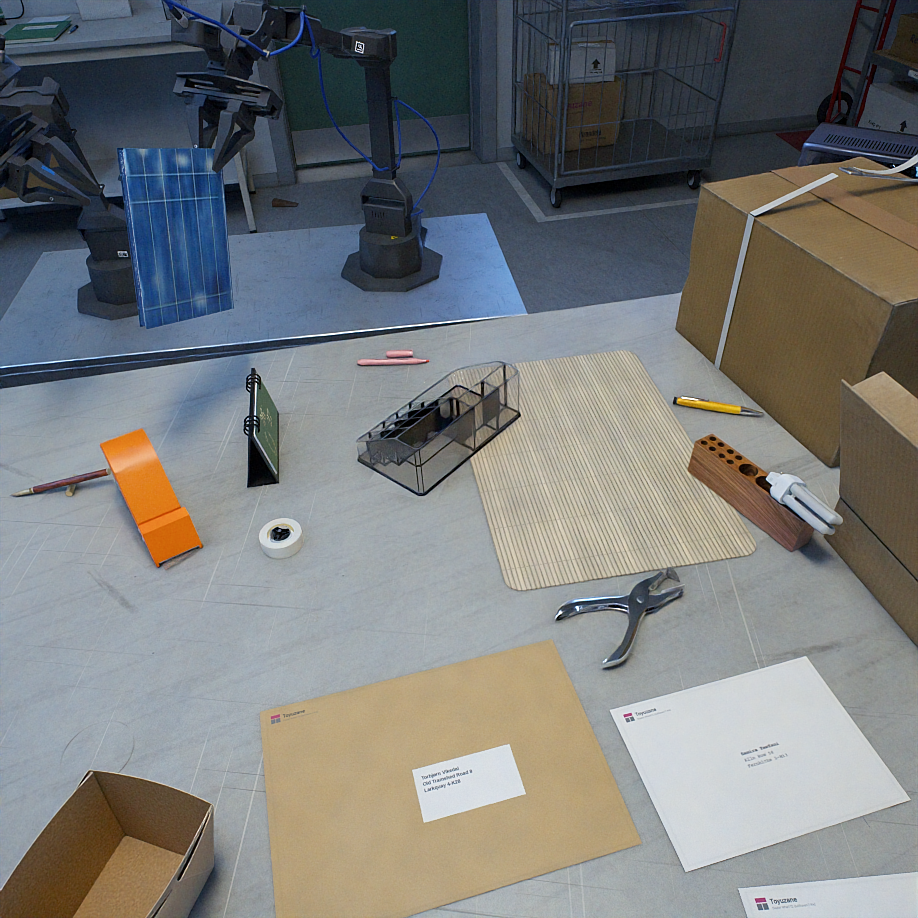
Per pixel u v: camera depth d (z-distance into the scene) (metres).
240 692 0.810
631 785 0.720
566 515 0.991
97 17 3.187
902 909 0.632
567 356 1.278
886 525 0.819
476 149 4.187
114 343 1.404
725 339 1.193
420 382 1.234
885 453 0.754
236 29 0.987
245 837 0.695
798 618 0.859
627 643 0.822
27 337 1.430
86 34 2.990
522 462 1.073
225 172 3.465
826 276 0.962
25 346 1.406
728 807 0.700
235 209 3.763
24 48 2.875
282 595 0.908
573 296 2.995
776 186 1.143
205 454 1.113
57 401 1.227
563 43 3.128
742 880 0.654
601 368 1.243
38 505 1.042
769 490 0.965
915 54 3.468
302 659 0.839
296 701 0.800
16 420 1.192
